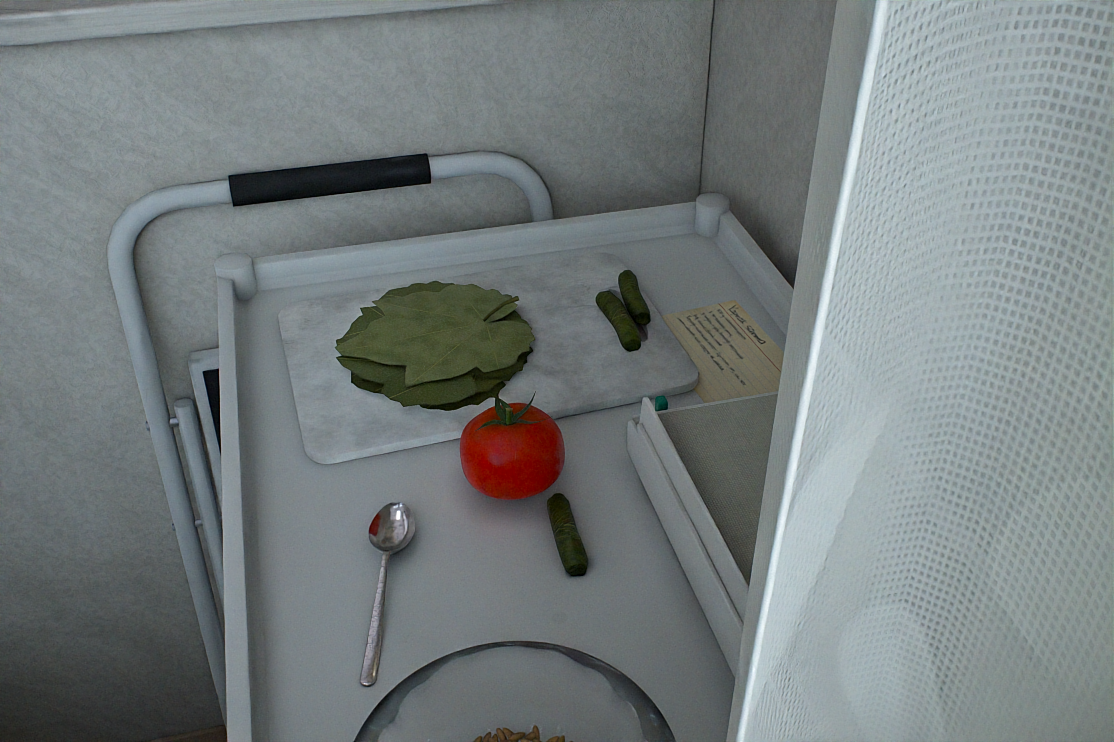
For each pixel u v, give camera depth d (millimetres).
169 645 1324
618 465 751
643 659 619
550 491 730
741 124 1019
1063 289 132
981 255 136
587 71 1042
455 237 958
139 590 1263
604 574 671
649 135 1097
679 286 935
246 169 1011
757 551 98
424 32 981
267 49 955
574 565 665
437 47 992
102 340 1073
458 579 668
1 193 967
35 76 919
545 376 819
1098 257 127
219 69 954
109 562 1229
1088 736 139
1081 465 136
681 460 646
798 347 78
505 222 1112
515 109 1045
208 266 1057
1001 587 156
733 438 687
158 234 1025
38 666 1290
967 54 117
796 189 926
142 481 1178
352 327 856
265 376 833
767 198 987
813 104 873
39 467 1136
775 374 833
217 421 1099
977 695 166
